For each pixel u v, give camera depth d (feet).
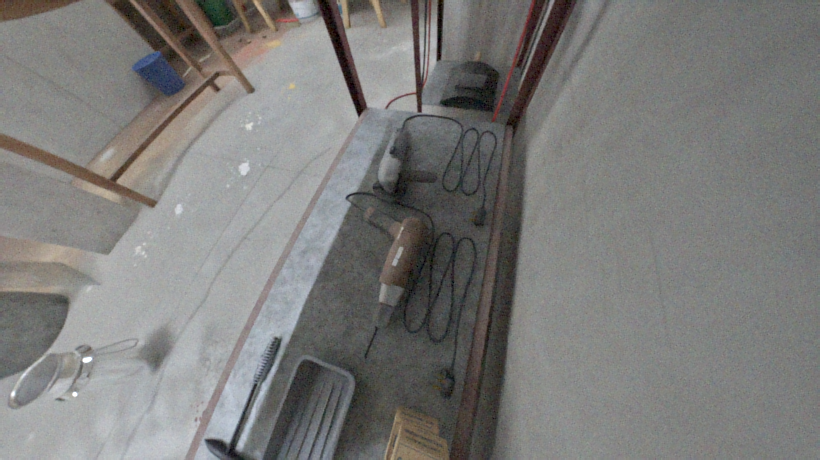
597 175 0.945
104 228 2.674
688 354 0.427
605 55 1.045
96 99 3.799
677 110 0.584
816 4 0.331
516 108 2.035
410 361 1.377
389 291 1.403
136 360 1.873
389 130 2.335
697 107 0.520
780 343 0.292
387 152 1.825
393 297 1.399
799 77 0.329
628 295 0.639
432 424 1.148
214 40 3.247
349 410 1.281
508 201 2.531
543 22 2.659
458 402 1.258
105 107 3.971
